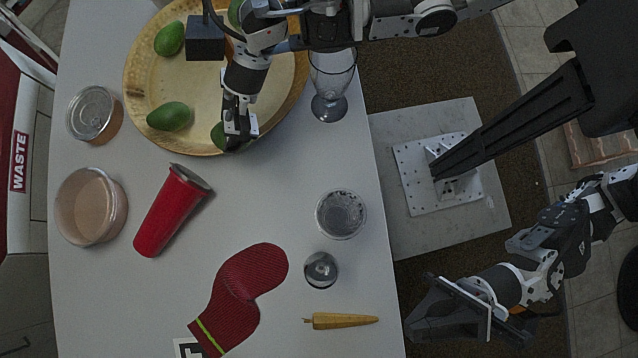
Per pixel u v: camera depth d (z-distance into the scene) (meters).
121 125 0.607
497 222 0.909
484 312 0.283
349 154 0.600
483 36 1.560
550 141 1.465
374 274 0.562
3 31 1.044
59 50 1.537
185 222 0.574
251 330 0.537
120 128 0.606
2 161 0.545
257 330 0.541
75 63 0.635
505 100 1.491
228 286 0.532
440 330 0.302
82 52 0.641
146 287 0.550
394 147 0.936
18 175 0.587
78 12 0.663
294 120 0.611
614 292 1.324
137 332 0.533
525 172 1.426
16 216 0.569
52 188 0.581
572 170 1.439
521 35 1.579
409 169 0.925
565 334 1.282
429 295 0.346
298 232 0.574
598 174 0.398
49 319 0.784
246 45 0.361
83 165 0.591
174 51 0.614
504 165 1.430
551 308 1.306
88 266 0.553
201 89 0.621
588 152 1.459
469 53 1.537
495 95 1.495
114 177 0.587
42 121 0.680
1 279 0.541
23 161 0.605
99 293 0.545
